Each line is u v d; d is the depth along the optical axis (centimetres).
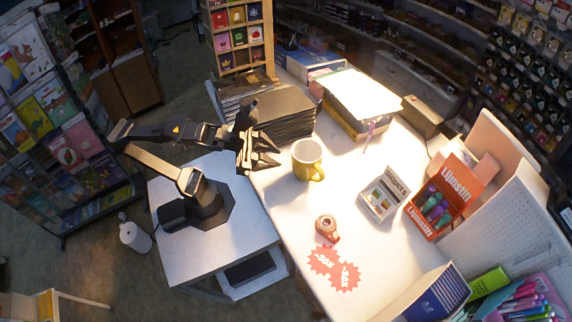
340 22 225.4
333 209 60.1
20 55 37.7
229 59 79.3
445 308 30.7
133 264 134.3
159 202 75.4
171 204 69.3
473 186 41.8
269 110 66.1
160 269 135.7
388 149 74.6
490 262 33.8
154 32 455.6
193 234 68.4
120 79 199.4
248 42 76.5
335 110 80.7
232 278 115.8
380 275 48.0
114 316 102.3
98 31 141.3
